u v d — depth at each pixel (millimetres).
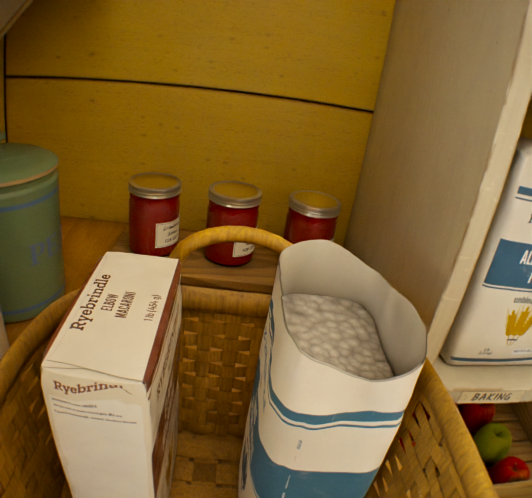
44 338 260
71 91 622
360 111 654
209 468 339
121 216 723
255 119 656
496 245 403
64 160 673
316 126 663
